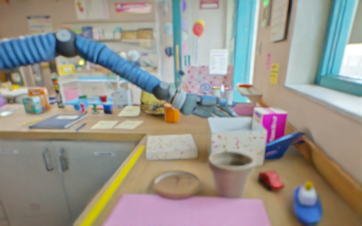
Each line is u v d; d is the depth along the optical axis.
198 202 0.583
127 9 5.852
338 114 0.686
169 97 0.984
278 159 0.819
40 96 1.608
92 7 5.905
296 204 0.535
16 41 0.840
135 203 0.581
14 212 1.397
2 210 1.399
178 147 0.846
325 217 0.526
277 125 0.921
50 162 1.238
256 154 0.756
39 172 1.269
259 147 0.747
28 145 1.209
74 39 0.899
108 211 0.553
